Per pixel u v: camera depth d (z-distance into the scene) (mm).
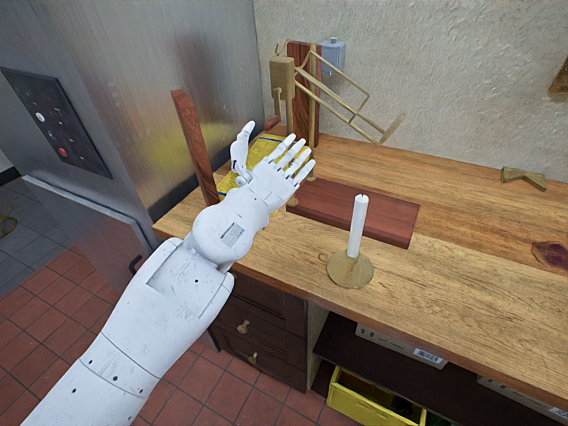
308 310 737
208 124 863
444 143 896
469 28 701
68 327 1497
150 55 636
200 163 596
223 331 1115
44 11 458
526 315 534
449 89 800
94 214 873
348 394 922
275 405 1216
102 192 802
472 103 796
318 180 817
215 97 857
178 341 301
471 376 843
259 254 658
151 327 293
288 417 1184
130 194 731
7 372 1346
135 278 306
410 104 869
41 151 815
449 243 664
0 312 1572
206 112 841
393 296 571
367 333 902
